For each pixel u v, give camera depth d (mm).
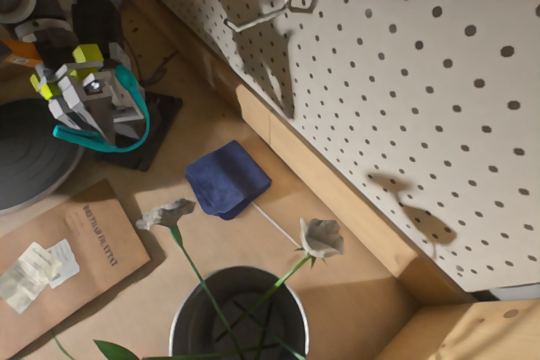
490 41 170
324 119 364
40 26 326
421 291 444
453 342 306
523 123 181
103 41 490
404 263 435
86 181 583
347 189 445
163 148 620
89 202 555
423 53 207
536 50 155
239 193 554
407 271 443
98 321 462
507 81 174
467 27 175
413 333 403
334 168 458
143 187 576
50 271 492
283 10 292
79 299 471
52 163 555
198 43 606
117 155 600
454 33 183
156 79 719
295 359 350
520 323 251
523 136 185
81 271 493
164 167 598
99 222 536
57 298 472
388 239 432
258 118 577
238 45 438
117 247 513
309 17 280
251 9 353
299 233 530
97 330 456
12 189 529
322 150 416
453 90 205
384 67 242
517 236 233
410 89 234
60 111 380
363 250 515
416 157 273
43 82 341
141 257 506
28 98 637
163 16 694
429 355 321
